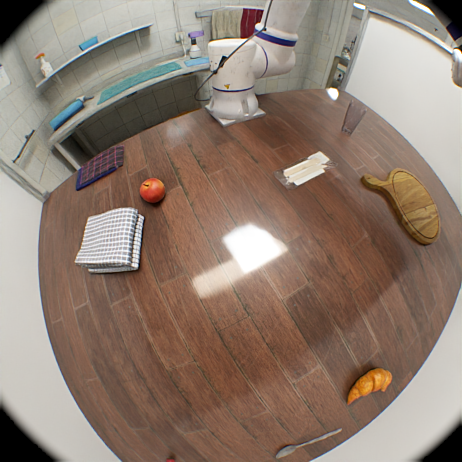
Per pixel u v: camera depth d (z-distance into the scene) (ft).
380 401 0.643
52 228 1.354
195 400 0.804
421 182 1.514
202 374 0.900
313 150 1.700
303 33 3.703
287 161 1.619
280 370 0.907
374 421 0.525
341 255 1.230
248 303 1.111
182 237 1.308
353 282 1.138
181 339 1.003
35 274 1.066
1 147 0.757
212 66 1.315
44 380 0.444
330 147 1.736
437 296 0.975
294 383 0.855
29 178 1.542
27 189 1.186
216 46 1.064
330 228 1.325
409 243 1.244
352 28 9.144
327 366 0.889
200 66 2.758
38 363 0.515
